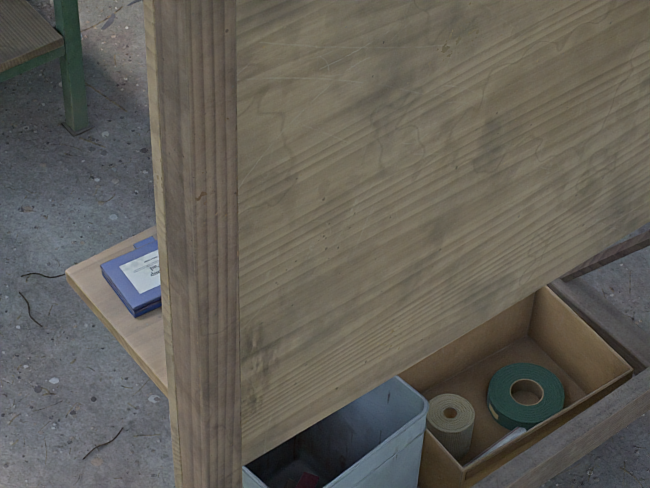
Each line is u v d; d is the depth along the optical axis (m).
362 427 1.980
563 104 1.525
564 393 2.232
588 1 1.443
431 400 2.158
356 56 1.265
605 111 1.589
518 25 1.391
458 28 1.334
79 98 2.611
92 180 2.575
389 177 1.402
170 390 1.394
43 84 2.755
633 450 2.198
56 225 2.495
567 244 1.711
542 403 2.217
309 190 1.334
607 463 2.180
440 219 1.503
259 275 1.362
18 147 2.629
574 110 1.546
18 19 2.529
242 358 1.423
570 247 1.720
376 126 1.342
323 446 2.091
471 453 2.179
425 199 1.464
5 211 2.514
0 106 2.707
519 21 1.388
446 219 1.510
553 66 1.471
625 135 1.649
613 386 2.123
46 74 2.776
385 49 1.285
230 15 1.071
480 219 1.553
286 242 1.358
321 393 1.554
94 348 2.308
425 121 1.386
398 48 1.295
